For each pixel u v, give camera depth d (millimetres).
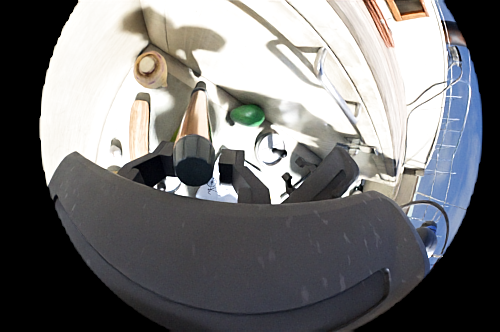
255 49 205
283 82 260
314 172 247
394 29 291
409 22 204
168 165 72
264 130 536
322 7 82
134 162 55
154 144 348
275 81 270
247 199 53
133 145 282
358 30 91
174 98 374
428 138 559
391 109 161
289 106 345
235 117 428
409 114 546
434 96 321
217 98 444
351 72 133
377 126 189
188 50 287
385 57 165
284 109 376
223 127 458
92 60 99
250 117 410
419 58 290
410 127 658
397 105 220
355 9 100
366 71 119
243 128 493
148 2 133
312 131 424
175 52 321
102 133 244
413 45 272
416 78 383
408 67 380
